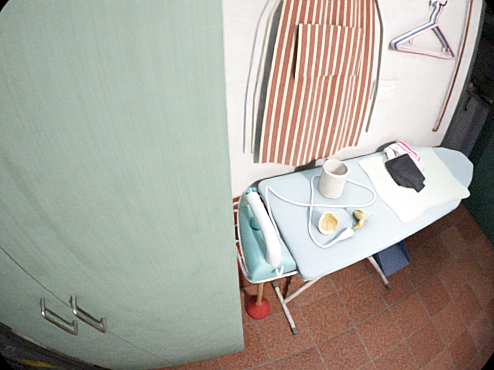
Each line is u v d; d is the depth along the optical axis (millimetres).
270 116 688
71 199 246
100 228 289
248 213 693
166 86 206
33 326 435
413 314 1259
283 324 1311
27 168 199
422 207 755
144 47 176
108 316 468
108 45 163
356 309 1342
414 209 751
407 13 579
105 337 564
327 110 727
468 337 1032
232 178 841
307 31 524
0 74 129
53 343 544
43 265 299
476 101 1630
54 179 221
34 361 575
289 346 1216
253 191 658
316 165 927
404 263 1527
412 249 1602
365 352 1141
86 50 157
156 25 167
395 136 968
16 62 132
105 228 292
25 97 156
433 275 1431
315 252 664
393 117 885
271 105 665
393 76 746
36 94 160
